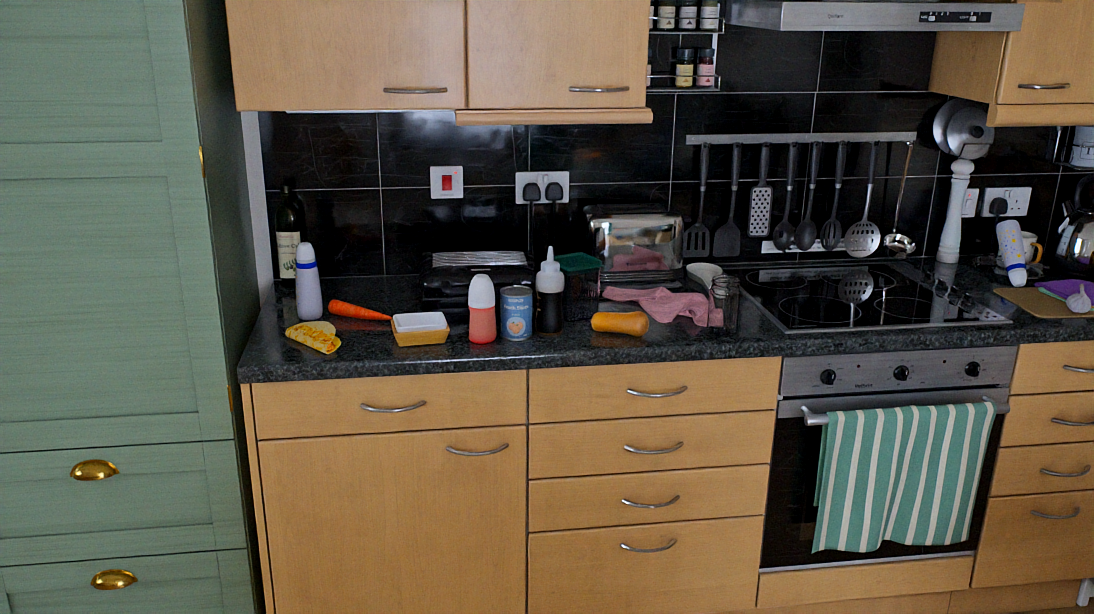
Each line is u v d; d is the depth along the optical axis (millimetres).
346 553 2110
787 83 2483
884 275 2535
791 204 2605
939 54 2494
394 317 2050
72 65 1750
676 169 2519
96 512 2071
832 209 2630
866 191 2626
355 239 2452
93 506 2065
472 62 2036
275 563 2091
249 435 1975
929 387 2194
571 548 2198
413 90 2002
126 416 1997
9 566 2079
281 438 2001
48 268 1872
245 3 1926
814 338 2089
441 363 1963
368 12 1968
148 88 1784
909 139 2586
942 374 2187
